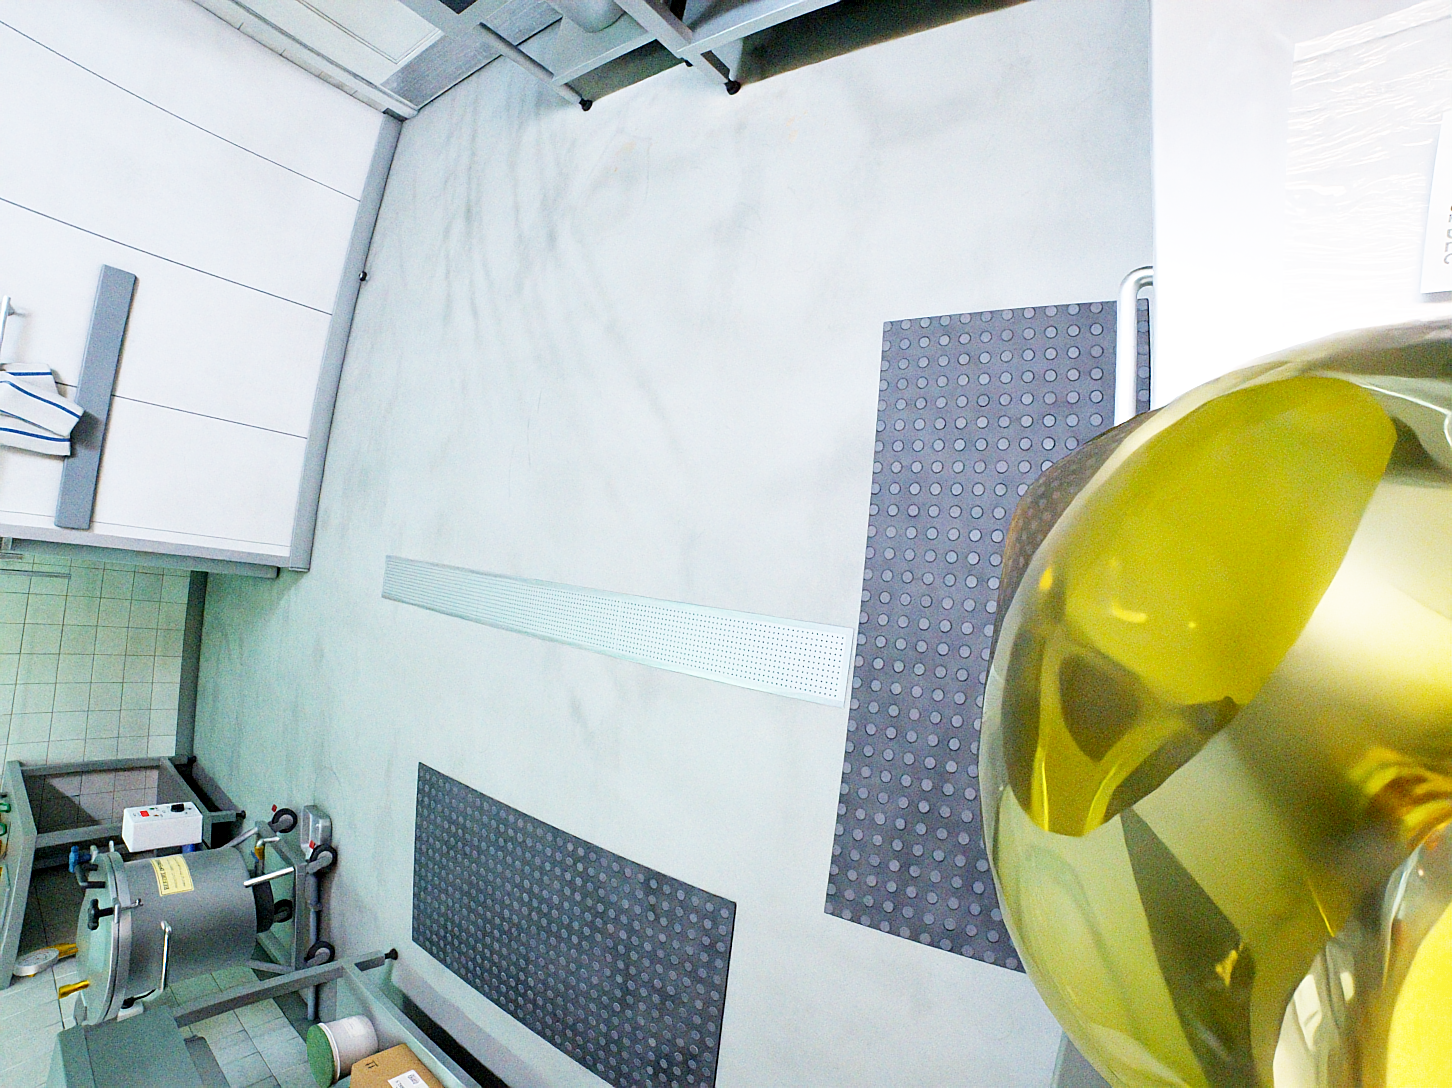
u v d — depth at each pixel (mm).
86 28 1913
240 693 3125
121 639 3277
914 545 1235
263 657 2955
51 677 3027
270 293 2460
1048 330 1129
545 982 1657
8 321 1829
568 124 2009
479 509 2003
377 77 2477
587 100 1946
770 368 1462
